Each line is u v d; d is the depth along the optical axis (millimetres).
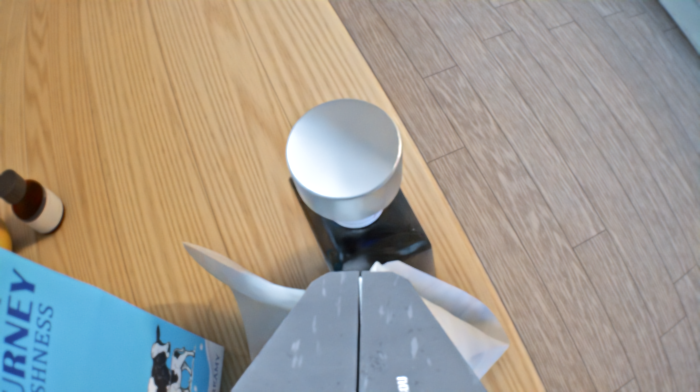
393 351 145
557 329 1098
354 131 187
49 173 410
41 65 463
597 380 1041
